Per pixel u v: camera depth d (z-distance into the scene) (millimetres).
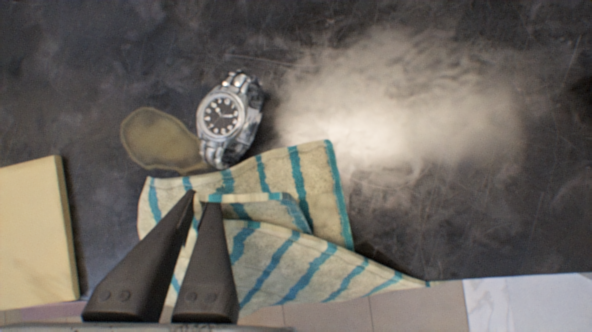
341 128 289
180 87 320
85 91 341
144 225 290
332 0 293
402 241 277
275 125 301
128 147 329
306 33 297
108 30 337
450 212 270
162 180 271
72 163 341
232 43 311
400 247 277
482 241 265
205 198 176
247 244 224
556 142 257
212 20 315
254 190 296
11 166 346
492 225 264
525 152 261
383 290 281
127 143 330
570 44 257
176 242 163
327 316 1099
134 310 126
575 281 964
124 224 328
